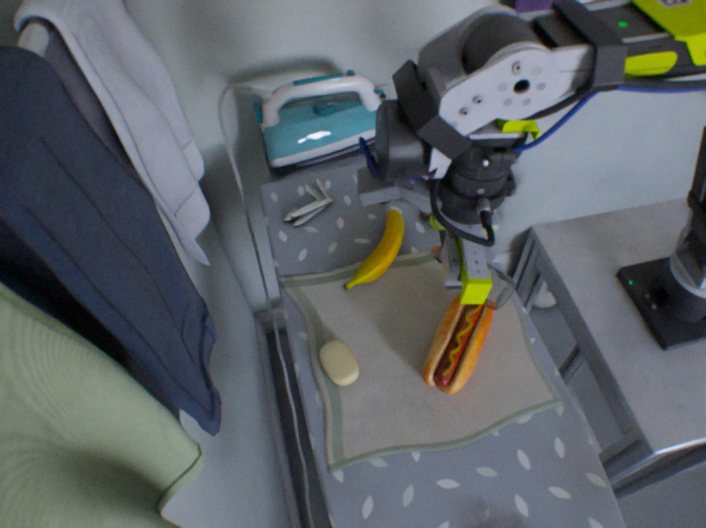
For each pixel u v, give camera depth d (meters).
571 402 0.598
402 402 0.614
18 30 0.284
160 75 0.462
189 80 0.911
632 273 0.683
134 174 0.512
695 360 0.609
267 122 0.860
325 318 0.697
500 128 0.353
